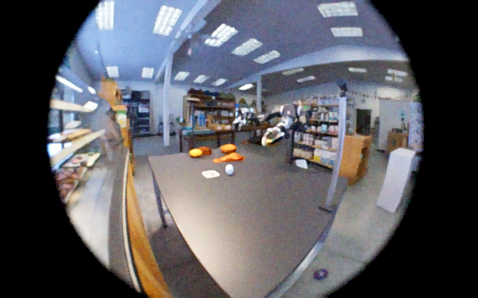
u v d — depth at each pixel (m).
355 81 6.972
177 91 8.001
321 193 0.560
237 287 0.176
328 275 0.519
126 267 0.123
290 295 0.444
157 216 1.256
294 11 2.704
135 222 0.505
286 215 0.436
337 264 0.591
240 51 5.088
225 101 7.269
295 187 0.647
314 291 0.419
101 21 1.761
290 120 0.918
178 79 7.404
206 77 7.781
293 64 5.599
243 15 3.014
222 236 0.343
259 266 0.235
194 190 0.611
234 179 0.757
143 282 0.155
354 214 1.148
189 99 1.199
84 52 2.476
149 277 0.232
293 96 10.962
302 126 1.002
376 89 5.868
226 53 5.117
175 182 0.672
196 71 6.570
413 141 1.500
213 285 0.572
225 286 0.178
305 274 0.602
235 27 3.542
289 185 0.673
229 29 3.710
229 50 4.904
